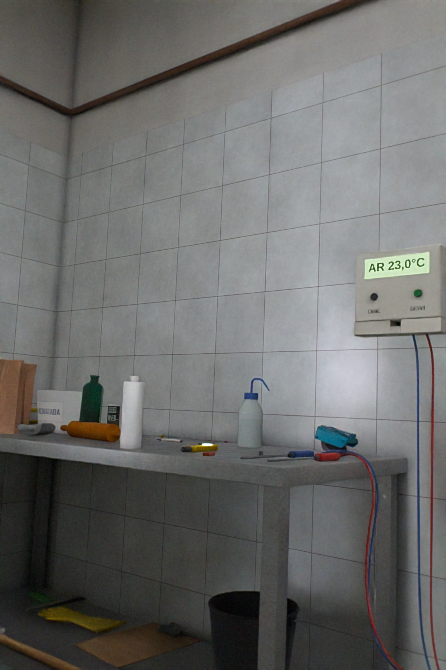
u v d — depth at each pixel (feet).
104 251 8.686
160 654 6.330
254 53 7.440
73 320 8.926
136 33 8.816
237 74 7.567
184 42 8.198
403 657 5.557
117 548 7.869
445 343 5.652
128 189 8.529
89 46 9.456
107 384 8.334
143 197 8.327
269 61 7.286
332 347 6.346
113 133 8.871
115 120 8.877
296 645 6.207
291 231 6.816
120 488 7.960
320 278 6.525
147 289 8.079
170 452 5.127
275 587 4.174
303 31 7.036
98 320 8.595
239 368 7.031
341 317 6.323
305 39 7.006
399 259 4.642
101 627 6.871
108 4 9.289
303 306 6.612
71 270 9.086
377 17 6.476
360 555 5.910
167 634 6.871
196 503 7.183
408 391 5.810
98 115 9.128
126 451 5.086
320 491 6.242
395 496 5.663
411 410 5.772
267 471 4.239
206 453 4.881
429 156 5.950
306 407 6.449
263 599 4.219
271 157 7.100
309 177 6.754
